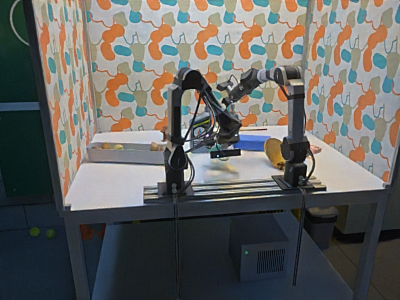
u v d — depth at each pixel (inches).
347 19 63.95
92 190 52.56
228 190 52.07
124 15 72.87
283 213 93.41
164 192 49.42
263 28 78.15
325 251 92.93
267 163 63.20
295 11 77.90
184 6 74.03
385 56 54.25
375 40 56.42
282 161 62.42
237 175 58.07
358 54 61.16
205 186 53.28
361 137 61.53
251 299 64.01
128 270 71.42
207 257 75.54
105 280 68.59
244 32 77.82
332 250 93.36
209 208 50.54
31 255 90.74
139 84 78.33
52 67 47.19
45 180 96.03
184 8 74.17
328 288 66.79
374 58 56.90
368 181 56.07
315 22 76.06
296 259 53.35
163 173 58.71
